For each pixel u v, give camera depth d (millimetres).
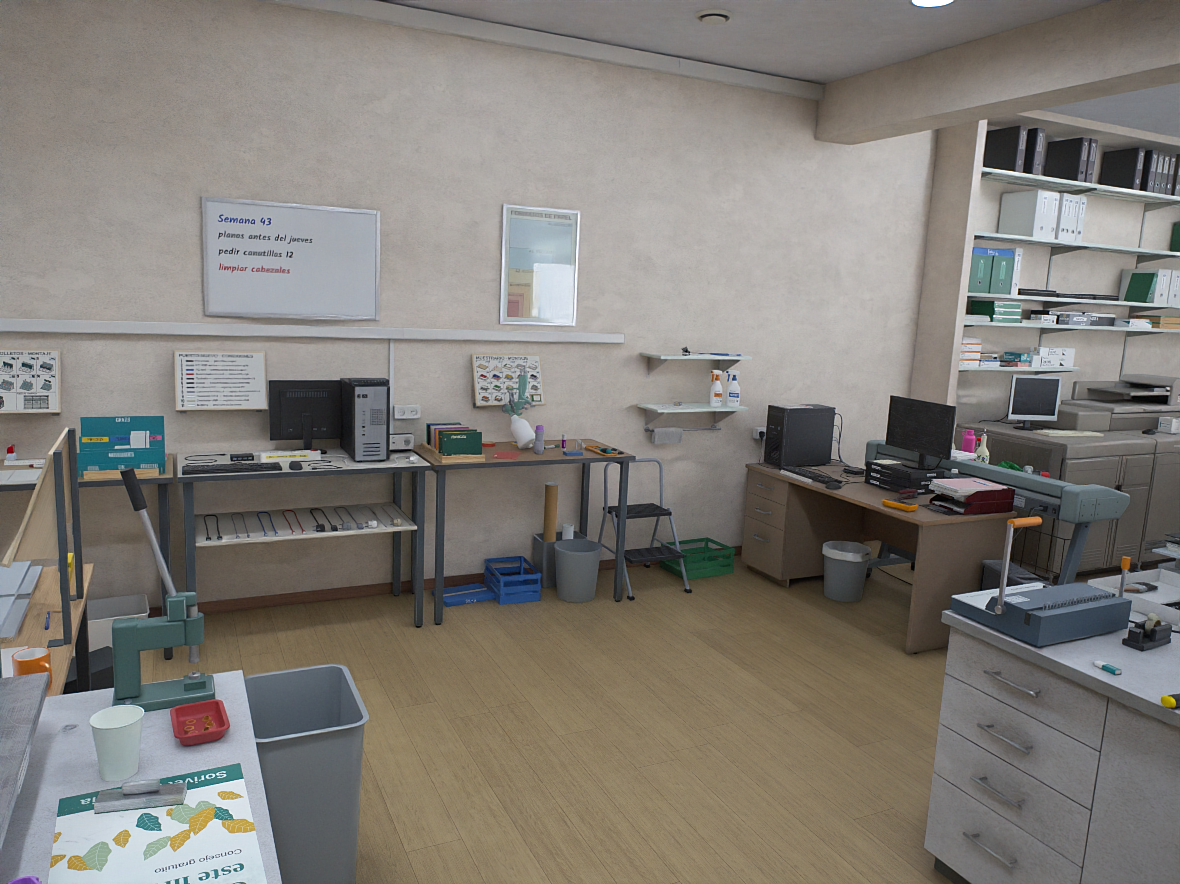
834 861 2831
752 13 4449
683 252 5597
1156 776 2106
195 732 1734
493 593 5105
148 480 3897
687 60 5316
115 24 4060
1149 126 6627
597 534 5668
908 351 6600
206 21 4219
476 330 5040
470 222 4954
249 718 1806
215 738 1706
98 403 4289
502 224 5030
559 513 5519
